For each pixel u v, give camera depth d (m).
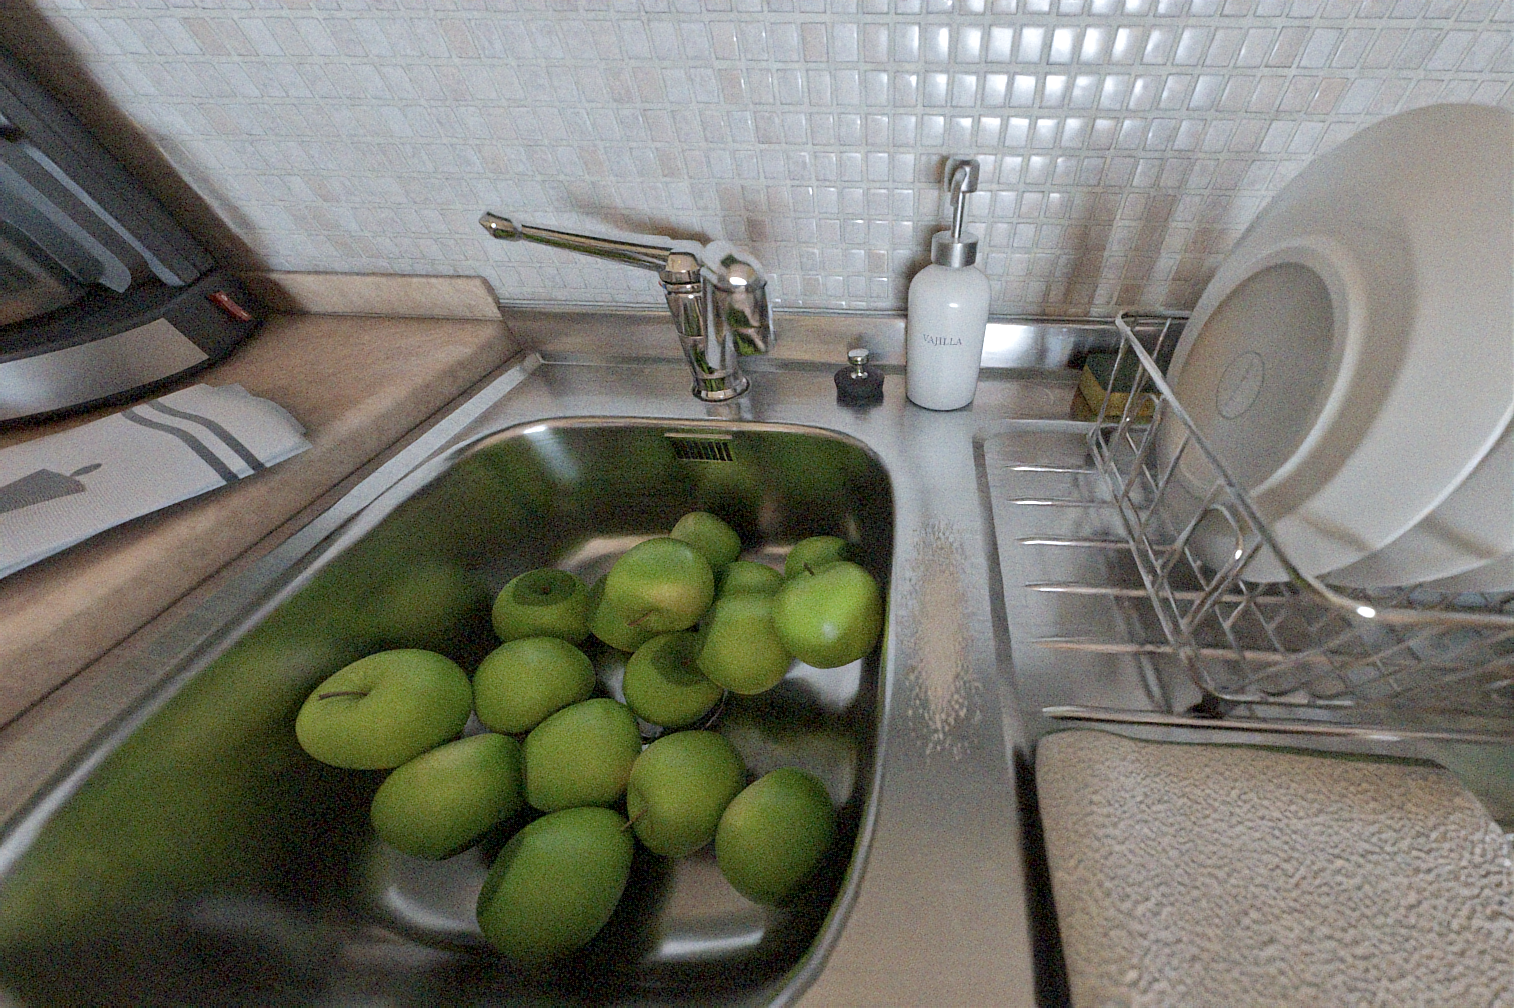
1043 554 0.308
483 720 0.329
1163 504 0.304
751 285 0.210
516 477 0.420
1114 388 0.395
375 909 0.293
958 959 0.166
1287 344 0.193
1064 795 0.191
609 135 0.356
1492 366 0.132
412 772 0.282
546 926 0.243
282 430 0.294
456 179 0.385
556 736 0.299
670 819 0.275
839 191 0.375
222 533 0.280
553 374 0.464
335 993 0.215
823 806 0.287
